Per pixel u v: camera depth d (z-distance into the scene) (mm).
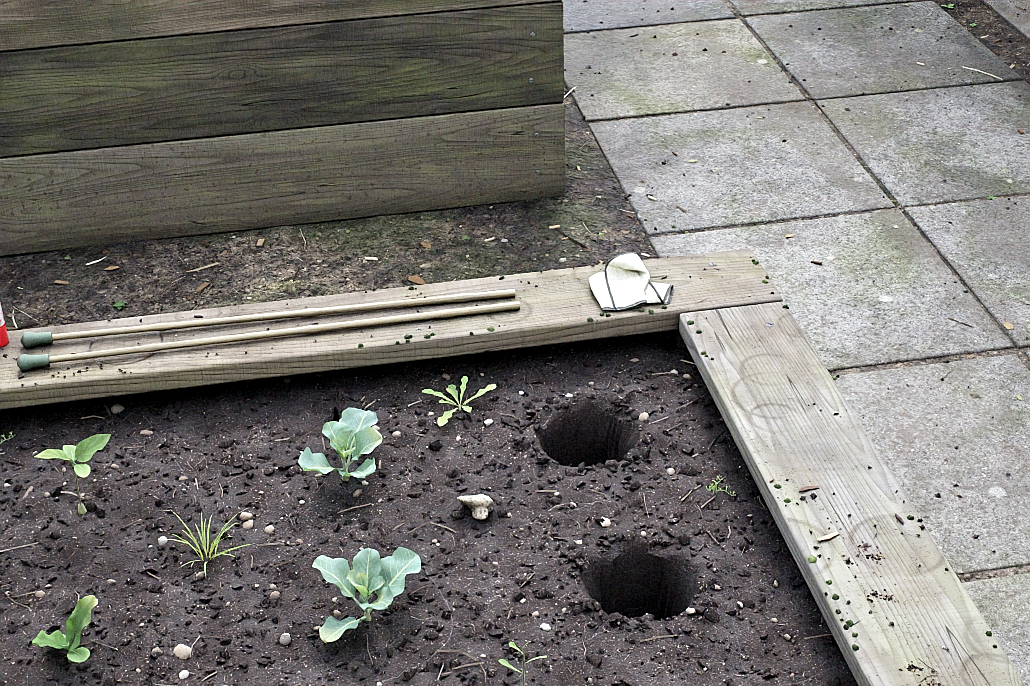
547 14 2942
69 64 2833
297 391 1883
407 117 3006
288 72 2912
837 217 3049
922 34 3810
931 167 3220
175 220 3026
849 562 1508
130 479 1747
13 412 1856
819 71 3639
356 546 1642
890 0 4004
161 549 1645
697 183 3186
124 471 1766
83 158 2929
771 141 3338
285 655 1512
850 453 1653
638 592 1649
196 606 1570
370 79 2948
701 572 1585
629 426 1819
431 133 3025
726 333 1855
